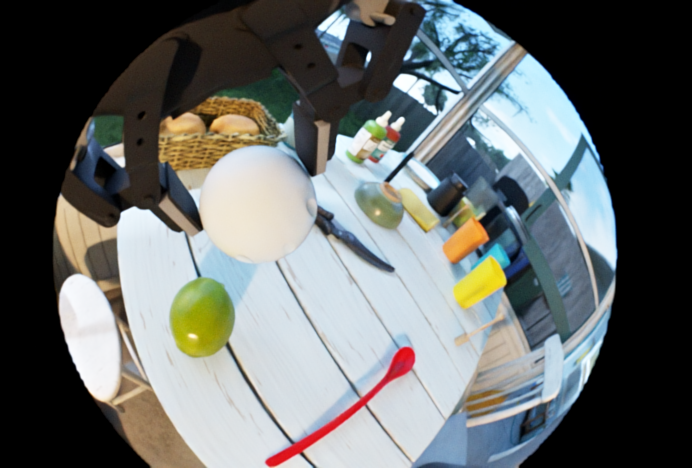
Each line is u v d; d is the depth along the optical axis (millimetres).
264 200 86
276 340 236
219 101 348
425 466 277
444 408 285
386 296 368
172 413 127
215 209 84
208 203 86
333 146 108
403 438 224
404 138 4270
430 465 276
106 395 171
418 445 223
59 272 250
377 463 186
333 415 212
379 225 480
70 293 210
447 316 430
